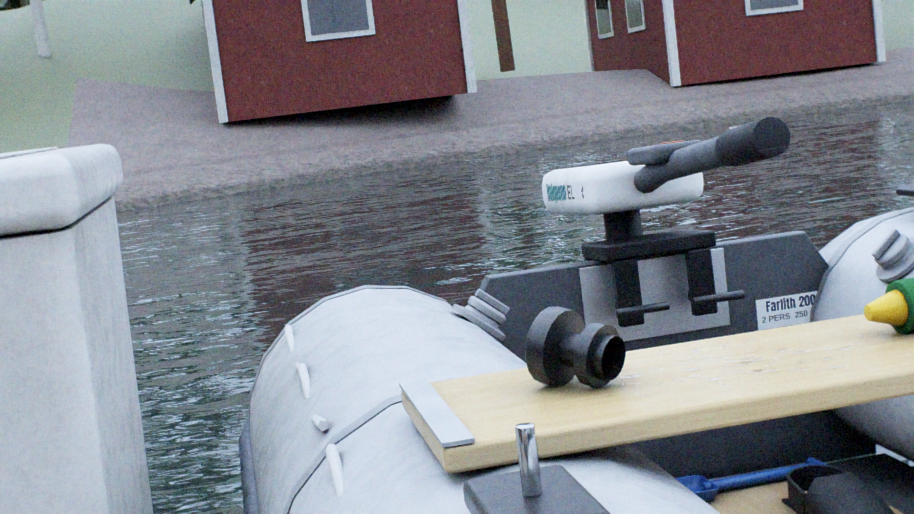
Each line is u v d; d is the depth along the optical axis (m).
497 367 1.126
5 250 0.997
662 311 1.731
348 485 0.917
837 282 1.730
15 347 1.008
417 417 0.895
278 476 1.155
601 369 0.879
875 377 0.841
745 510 1.616
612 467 0.799
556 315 0.902
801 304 1.770
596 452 0.836
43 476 1.024
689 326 1.741
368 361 1.217
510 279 1.692
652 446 1.752
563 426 0.808
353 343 1.321
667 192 1.708
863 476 1.727
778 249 1.756
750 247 1.748
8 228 0.988
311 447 1.092
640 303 1.673
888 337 0.945
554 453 0.806
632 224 1.805
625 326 1.672
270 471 1.218
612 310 1.718
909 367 0.850
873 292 1.634
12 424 1.015
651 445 1.752
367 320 1.426
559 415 0.836
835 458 1.804
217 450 4.116
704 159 1.443
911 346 0.908
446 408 0.878
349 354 1.286
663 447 1.755
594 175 1.692
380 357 1.220
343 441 1.023
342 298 1.621
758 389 0.841
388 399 1.049
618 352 0.904
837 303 1.711
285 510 1.041
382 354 1.231
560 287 1.705
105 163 1.276
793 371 0.877
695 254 1.684
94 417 1.047
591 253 1.729
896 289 0.949
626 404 0.843
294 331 1.579
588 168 1.705
